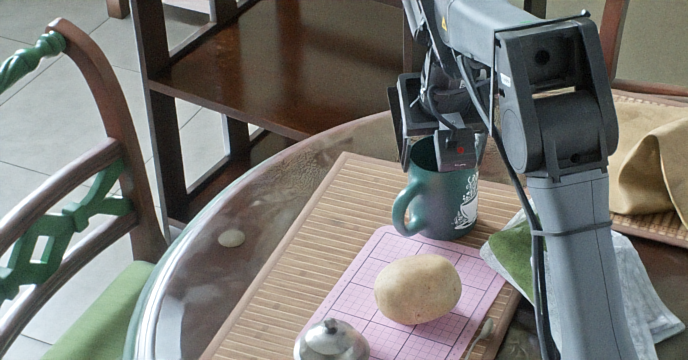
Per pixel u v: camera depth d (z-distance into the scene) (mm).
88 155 1962
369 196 1718
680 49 2845
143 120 3240
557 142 1183
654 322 1507
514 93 1181
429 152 1655
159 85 2544
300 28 2689
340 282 1584
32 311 1914
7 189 3034
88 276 2790
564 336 1224
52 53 1916
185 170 3074
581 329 1200
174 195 2744
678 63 2865
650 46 2871
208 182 2835
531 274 1531
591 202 1194
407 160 1600
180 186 2752
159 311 1571
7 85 1846
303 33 2674
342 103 2472
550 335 1254
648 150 1628
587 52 1196
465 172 1586
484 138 1573
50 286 1946
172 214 2751
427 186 1590
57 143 3172
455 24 1355
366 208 1698
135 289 2042
